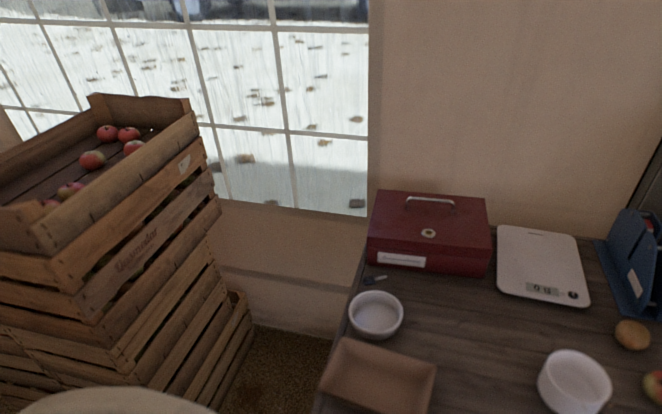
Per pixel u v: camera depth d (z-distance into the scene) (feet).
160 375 3.339
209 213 3.757
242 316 5.064
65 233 2.286
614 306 2.455
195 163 3.435
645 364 2.136
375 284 2.676
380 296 2.502
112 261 2.657
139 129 3.591
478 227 2.684
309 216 3.964
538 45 2.582
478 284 2.642
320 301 4.763
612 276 2.636
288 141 3.497
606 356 2.180
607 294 2.534
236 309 4.579
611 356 2.180
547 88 2.722
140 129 3.590
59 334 2.790
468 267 2.634
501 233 2.970
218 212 3.915
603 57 2.521
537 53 2.611
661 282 2.327
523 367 2.144
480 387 2.060
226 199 4.124
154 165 2.959
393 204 2.935
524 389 2.043
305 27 2.863
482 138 3.052
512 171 3.153
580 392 1.998
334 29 2.820
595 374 1.928
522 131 2.943
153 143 2.920
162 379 3.374
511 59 2.670
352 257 4.170
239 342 4.771
